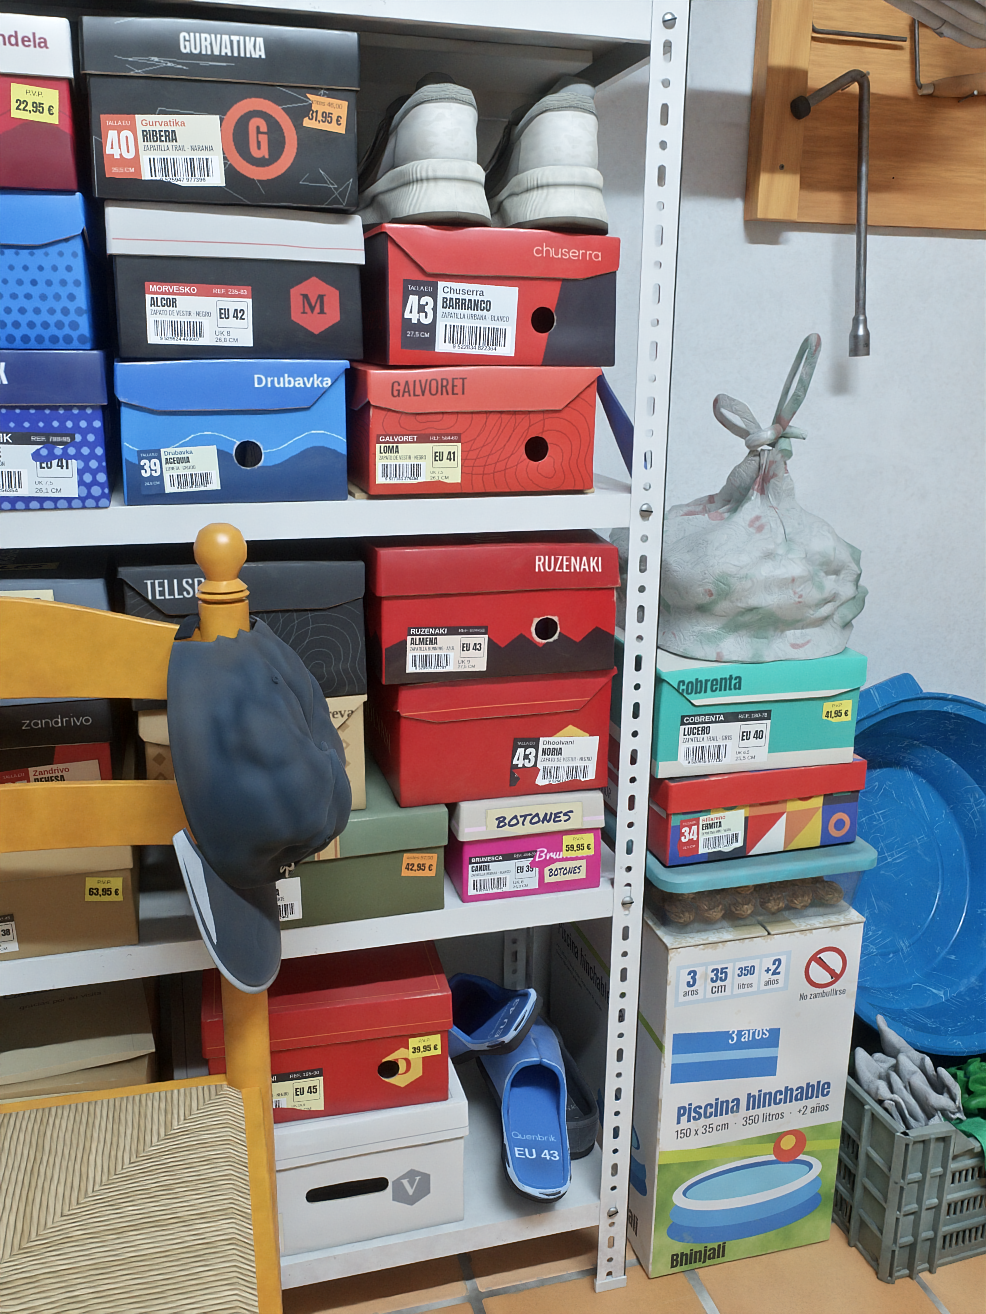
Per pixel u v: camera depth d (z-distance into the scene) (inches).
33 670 35.12
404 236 38.69
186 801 33.44
